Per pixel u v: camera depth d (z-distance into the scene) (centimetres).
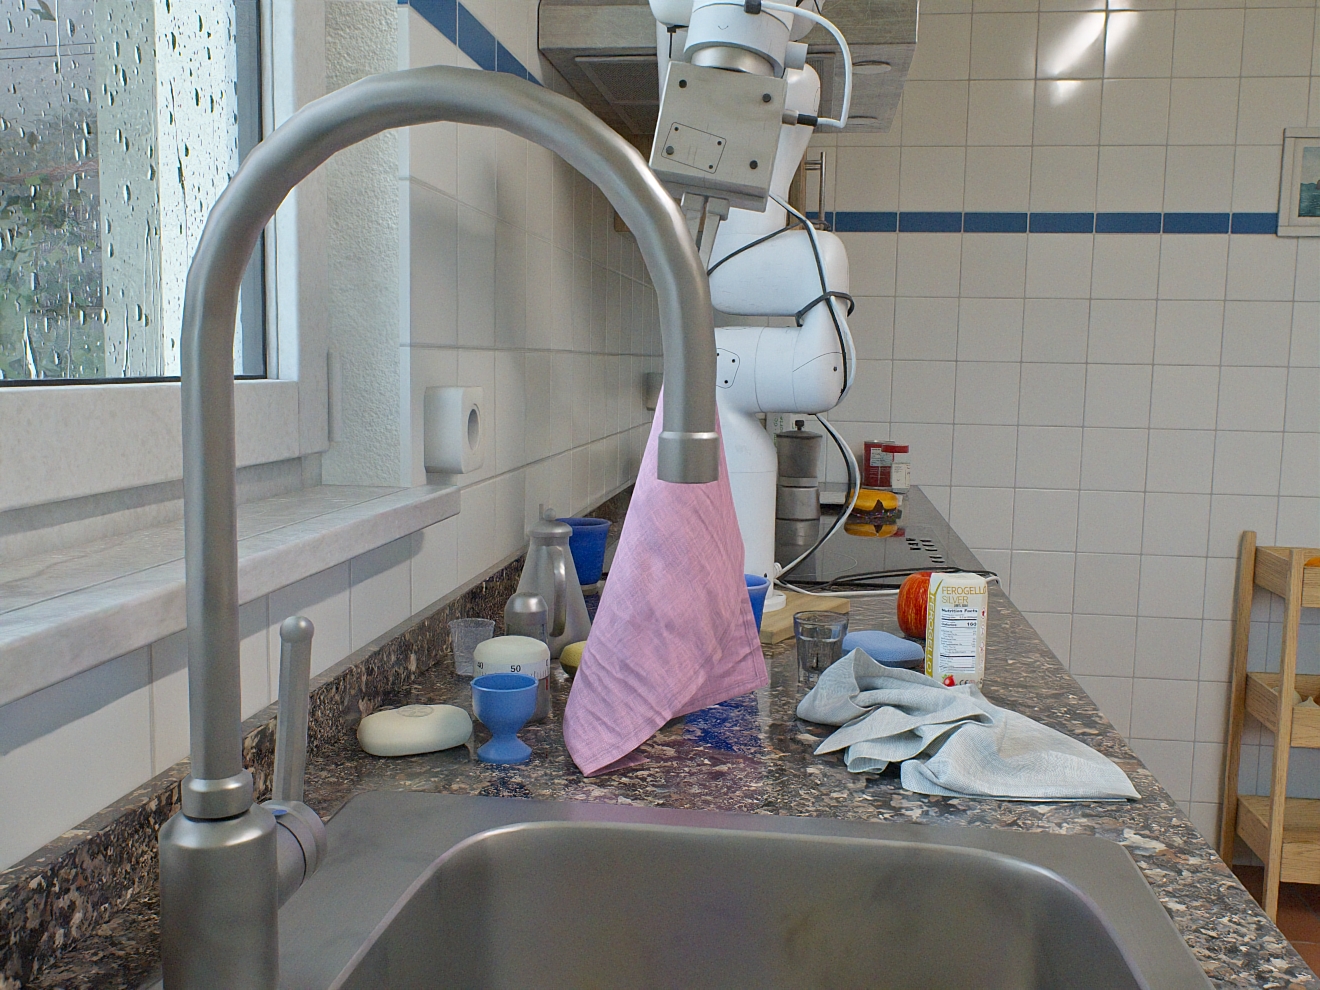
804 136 134.0
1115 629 292.1
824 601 141.4
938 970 73.2
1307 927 262.0
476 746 91.4
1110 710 294.4
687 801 80.8
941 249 287.7
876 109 190.0
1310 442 281.8
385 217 110.6
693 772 86.5
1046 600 293.5
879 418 293.8
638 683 86.1
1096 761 90.1
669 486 86.9
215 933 50.4
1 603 58.2
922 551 186.6
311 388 105.4
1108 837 76.0
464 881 71.9
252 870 51.0
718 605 89.2
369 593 103.3
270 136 47.9
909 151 286.2
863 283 290.9
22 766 58.2
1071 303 285.2
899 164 286.8
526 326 155.8
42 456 69.0
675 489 86.9
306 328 104.0
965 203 285.8
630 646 86.2
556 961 75.9
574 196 183.3
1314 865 260.0
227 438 50.0
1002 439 290.7
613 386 224.1
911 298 289.8
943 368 290.6
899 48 153.0
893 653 115.6
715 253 135.0
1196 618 289.4
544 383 167.2
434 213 117.4
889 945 73.7
